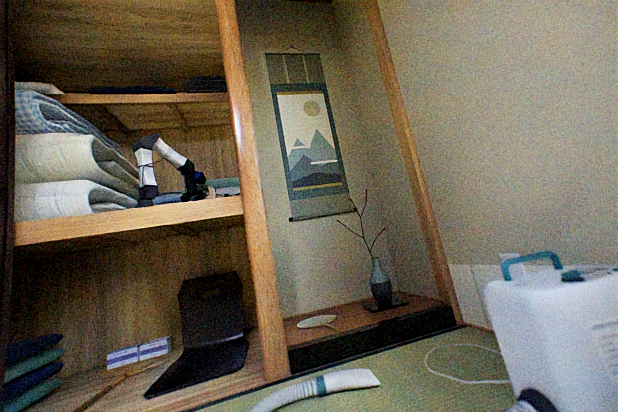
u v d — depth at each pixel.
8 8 1.102
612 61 0.610
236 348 1.371
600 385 0.445
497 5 0.836
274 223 1.643
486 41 0.881
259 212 1.079
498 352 0.864
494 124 0.889
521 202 0.837
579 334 0.459
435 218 1.253
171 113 1.830
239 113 1.157
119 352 1.543
